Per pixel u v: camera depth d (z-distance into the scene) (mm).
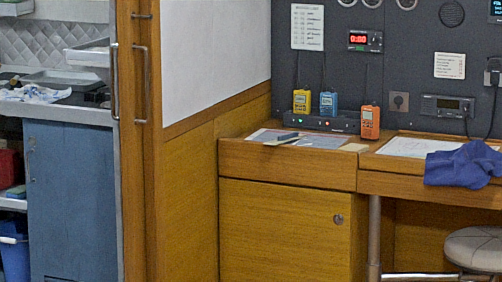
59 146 4211
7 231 4746
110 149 4126
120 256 3684
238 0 4014
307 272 3941
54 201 4277
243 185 3963
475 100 4029
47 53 4875
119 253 3683
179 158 3735
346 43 4178
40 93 4353
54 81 4591
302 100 4207
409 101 4133
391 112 4170
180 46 3664
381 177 3754
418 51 4078
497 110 4013
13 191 4487
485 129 4045
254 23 4154
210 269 4029
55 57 4863
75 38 4802
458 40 4011
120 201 3636
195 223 3887
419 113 4129
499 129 4025
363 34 4126
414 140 4038
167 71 3604
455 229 4207
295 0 4218
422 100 4090
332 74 4227
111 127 4103
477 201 3642
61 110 4145
